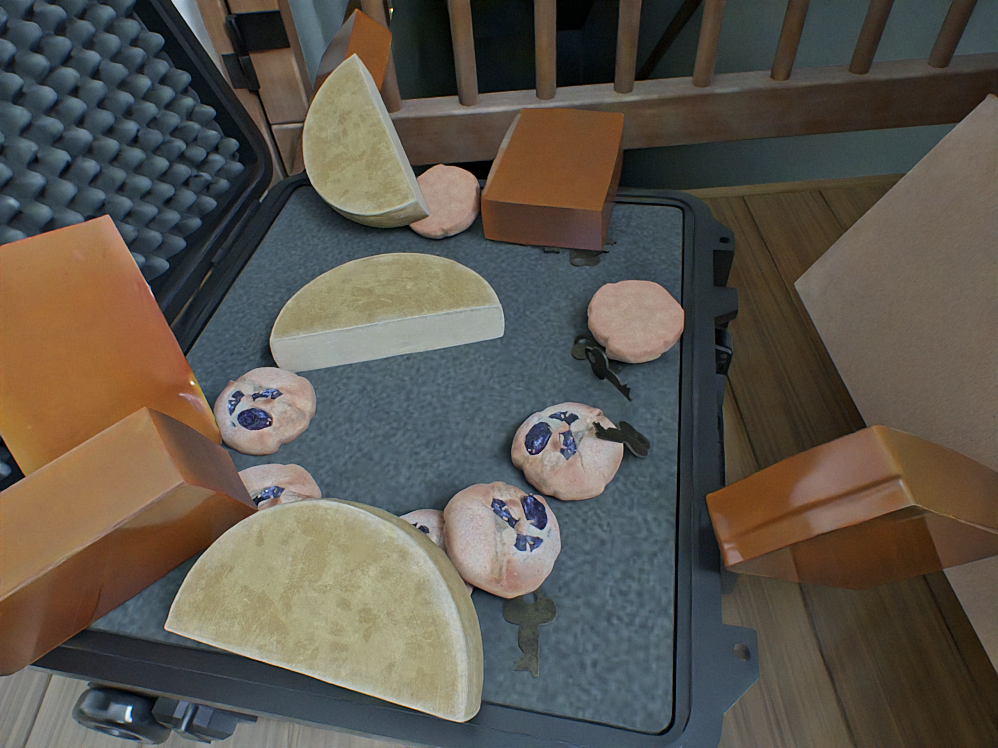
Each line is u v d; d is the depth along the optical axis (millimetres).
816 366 565
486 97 639
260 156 535
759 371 566
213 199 489
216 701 285
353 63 490
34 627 268
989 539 288
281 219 514
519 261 464
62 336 315
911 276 394
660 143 658
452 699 253
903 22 1040
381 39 551
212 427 344
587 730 269
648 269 450
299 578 276
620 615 299
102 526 238
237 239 498
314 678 289
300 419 371
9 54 369
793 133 656
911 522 254
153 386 332
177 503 255
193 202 476
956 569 333
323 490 352
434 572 266
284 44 571
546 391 386
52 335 314
